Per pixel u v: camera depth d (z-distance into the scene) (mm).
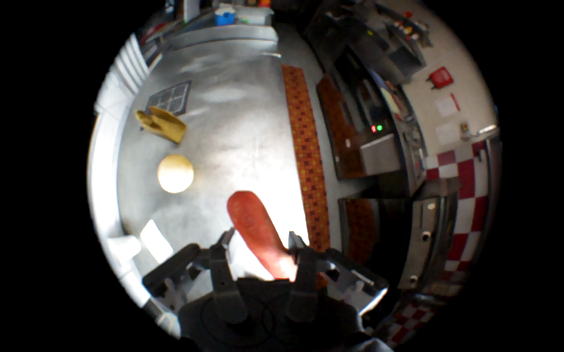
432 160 739
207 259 53
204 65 227
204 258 52
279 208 247
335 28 908
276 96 294
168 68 166
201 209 188
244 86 266
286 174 267
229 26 212
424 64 351
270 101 285
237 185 225
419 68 429
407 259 405
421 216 408
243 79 268
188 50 199
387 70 612
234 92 254
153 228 120
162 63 148
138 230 88
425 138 800
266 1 383
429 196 391
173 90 180
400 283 364
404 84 860
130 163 107
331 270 71
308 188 1123
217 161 218
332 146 1326
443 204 280
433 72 392
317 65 1606
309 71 1485
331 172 1256
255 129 259
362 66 650
